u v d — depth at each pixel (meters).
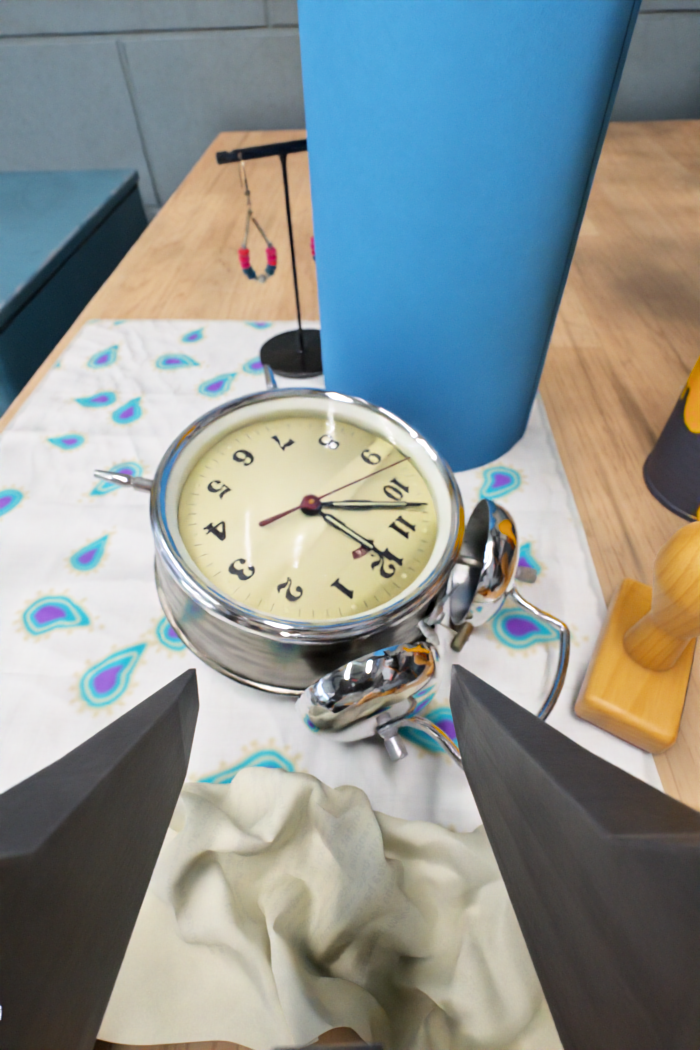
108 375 0.358
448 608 0.230
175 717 0.104
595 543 0.252
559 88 0.169
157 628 0.228
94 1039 0.080
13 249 0.580
